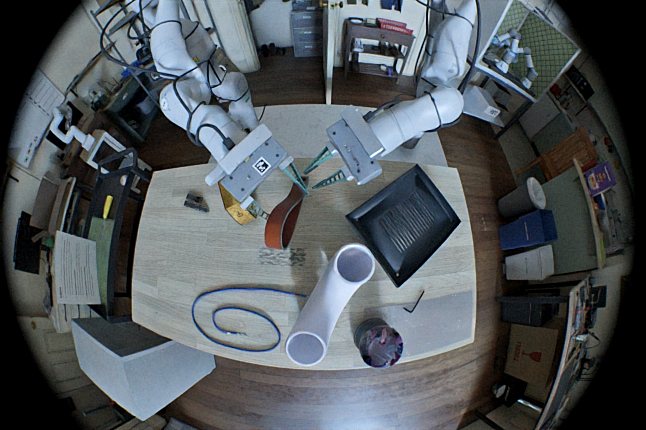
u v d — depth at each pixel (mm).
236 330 405
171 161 1458
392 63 1680
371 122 286
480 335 947
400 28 1141
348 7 1071
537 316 579
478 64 770
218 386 887
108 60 759
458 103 222
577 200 485
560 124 860
